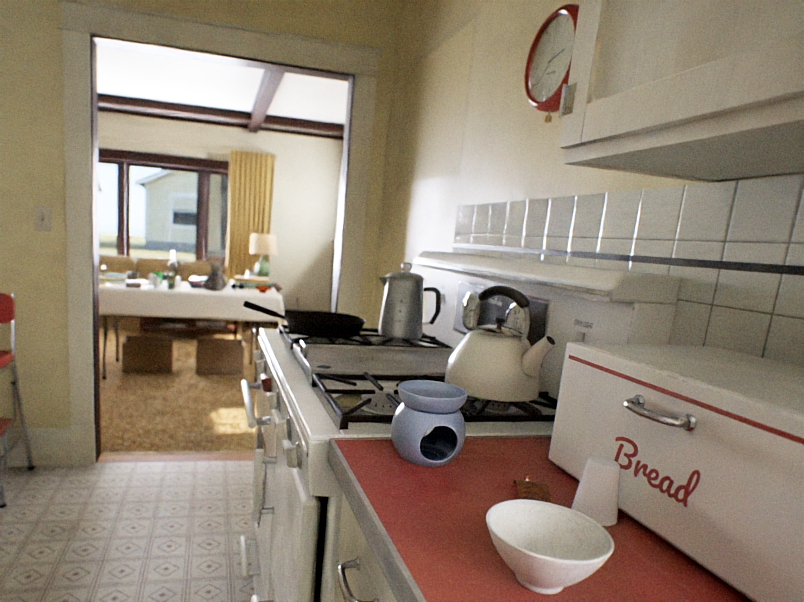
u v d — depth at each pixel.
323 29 2.639
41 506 2.361
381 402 1.073
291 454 0.996
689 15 0.638
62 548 2.073
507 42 1.656
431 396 0.866
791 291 0.812
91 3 2.368
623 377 0.700
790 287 0.813
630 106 0.714
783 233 0.826
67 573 1.929
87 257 2.598
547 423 1.092
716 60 0.593
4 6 2.331
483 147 1.791
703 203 0.963
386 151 2.819
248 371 4.957
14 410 2.537
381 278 1.762
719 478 0.563
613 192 1.185
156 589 1.885
